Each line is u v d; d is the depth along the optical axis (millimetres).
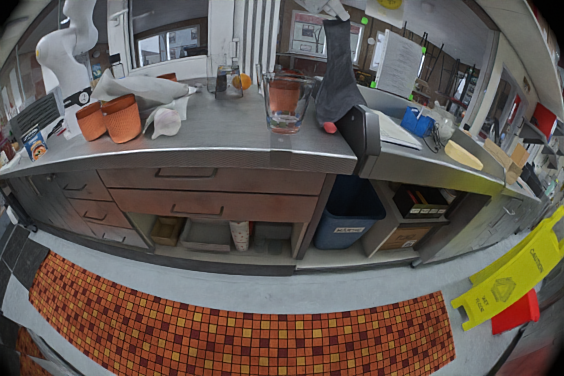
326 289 852
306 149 287
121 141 273
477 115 648
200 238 800
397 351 574
